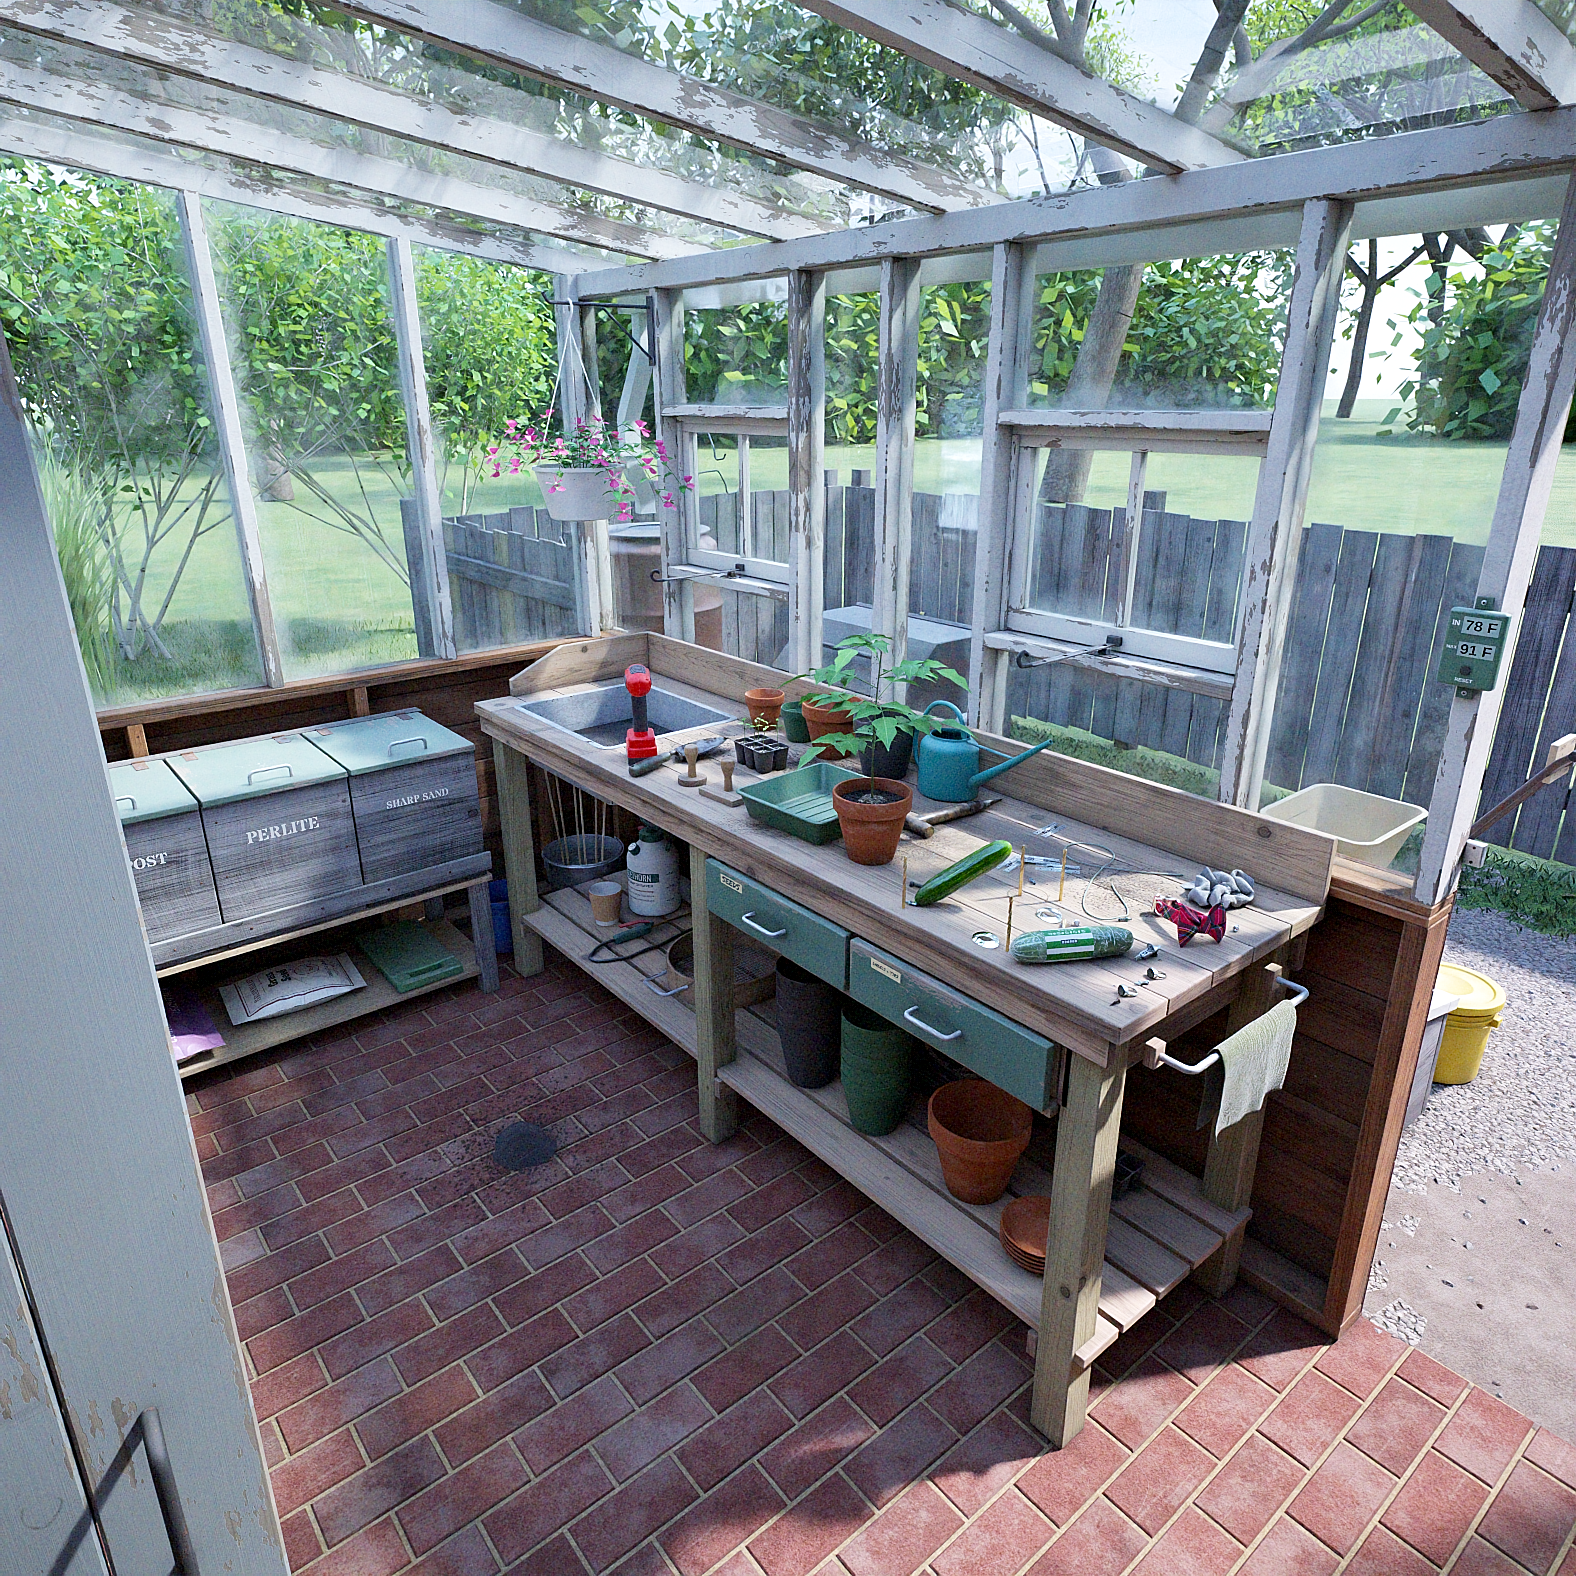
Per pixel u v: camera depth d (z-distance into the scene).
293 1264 2.319
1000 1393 2.013
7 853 0.732
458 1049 3.071
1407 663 4.370
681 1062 3.000
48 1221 0.812
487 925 3.280
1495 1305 2.211
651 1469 1.877
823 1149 2.323
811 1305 2.204
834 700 2.064
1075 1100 1.692
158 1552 0.942
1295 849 1.926
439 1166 2.606
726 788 2.423
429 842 3.084
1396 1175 2.571
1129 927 1.840
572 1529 1.781
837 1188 2.524
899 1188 2.210
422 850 3.077
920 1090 2.504
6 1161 0.784
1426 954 1.843
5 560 0.689
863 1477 1.860
